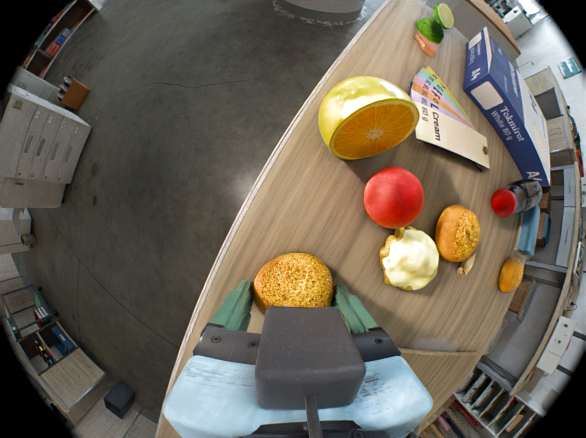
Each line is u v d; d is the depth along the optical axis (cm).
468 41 18.4
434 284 18.2
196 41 97.5
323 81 16.8
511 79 13.7
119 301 95.1
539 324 59.2
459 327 19.1
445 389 18.3
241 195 103.9
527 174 19.0
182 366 15.6
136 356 95.6
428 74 17.2
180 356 15.7
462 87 18.6
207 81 100.0
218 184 102.5
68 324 84.1
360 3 90.1
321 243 16.8
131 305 96.4
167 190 99.4
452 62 18.6
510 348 76.2
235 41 100.7
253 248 16.3
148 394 95.3
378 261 17.3
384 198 13.0
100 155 92.0
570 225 44.1
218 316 9.2
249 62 102.4
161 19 91.5
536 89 76.6
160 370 98.0
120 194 95.3
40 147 44.1
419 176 17.7
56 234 84.9
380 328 8.8
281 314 6.1
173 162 99.4
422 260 13.6
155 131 97.4
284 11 103.3
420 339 18.3
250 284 14.4
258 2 100.8
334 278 17.0
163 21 92.1
